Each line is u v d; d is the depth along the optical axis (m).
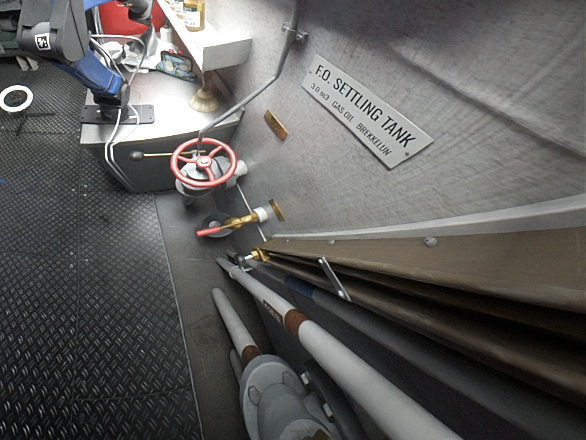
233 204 0.392
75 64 0.281
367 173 0.080
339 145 0.141
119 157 0.437
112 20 0.979
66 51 0.243
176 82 0.604
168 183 0.618
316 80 0.208
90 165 0.879
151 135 0.406
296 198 0.164
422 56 0.074
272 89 0.309
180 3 0.626
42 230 0.363
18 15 2.231
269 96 0.317
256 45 0.360
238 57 0.387
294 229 0.118
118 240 0.368
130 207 0.589
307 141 0.200
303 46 0.238
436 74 0.057
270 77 0.317
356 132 0.123
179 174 0.280
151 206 0.595
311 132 0.198
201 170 0.311
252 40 0.374
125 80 0.457
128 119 0.453
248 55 0.390
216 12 0.536
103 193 0.679
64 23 0.243
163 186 0.637
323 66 0.198
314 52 0.217
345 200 0.081
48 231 0.366
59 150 0.978
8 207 0.456
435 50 0.063
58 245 0.291
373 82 0.124
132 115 0.467
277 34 0.296
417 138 0.050
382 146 0.082
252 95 0.290
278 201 0.203
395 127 0.078
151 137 0.400
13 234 0.290
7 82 1.689
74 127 1.197
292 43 0.261
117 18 0.968
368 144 0.100
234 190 0.410
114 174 0.505
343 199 0.085
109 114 0.433
